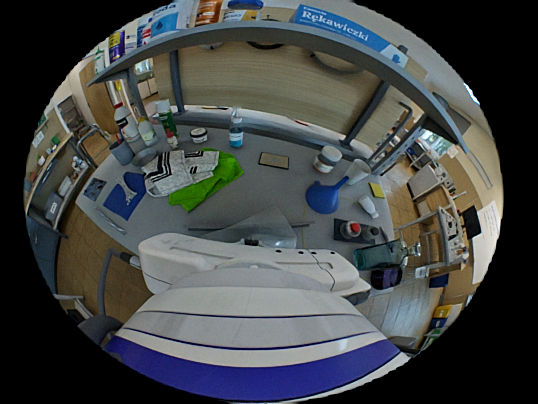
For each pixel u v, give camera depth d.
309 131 0.582
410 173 2.250
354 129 0.486
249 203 0.353
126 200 0.286
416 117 2.307
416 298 0.652
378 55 0.060
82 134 1.261
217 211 0.328
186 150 0.431
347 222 0.321
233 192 0.364
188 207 0.319
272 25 0.062
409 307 0.591
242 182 0.386
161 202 0.314
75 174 0.677
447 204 0.855
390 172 1.948
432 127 0.177
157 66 0.290
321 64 0.271
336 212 0.375
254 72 0.372
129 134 0.388
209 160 0.385
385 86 0.246
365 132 0.500
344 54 0.119
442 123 0.105
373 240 0.331
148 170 0.323
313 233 0.330
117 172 0.336
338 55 0.143
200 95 0.492
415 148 2.618
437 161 1.790
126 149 0.323
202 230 0.294
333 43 0.081
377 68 0.108
